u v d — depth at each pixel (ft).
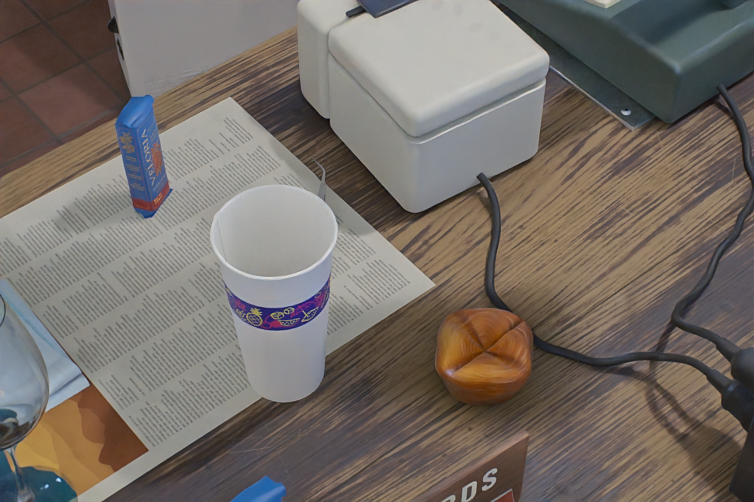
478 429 3.544
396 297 3.823
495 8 3.996
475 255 3.924
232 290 3.271
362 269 3.889
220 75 4.412
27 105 8.704
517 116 3.959
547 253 3.928
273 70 4.428
